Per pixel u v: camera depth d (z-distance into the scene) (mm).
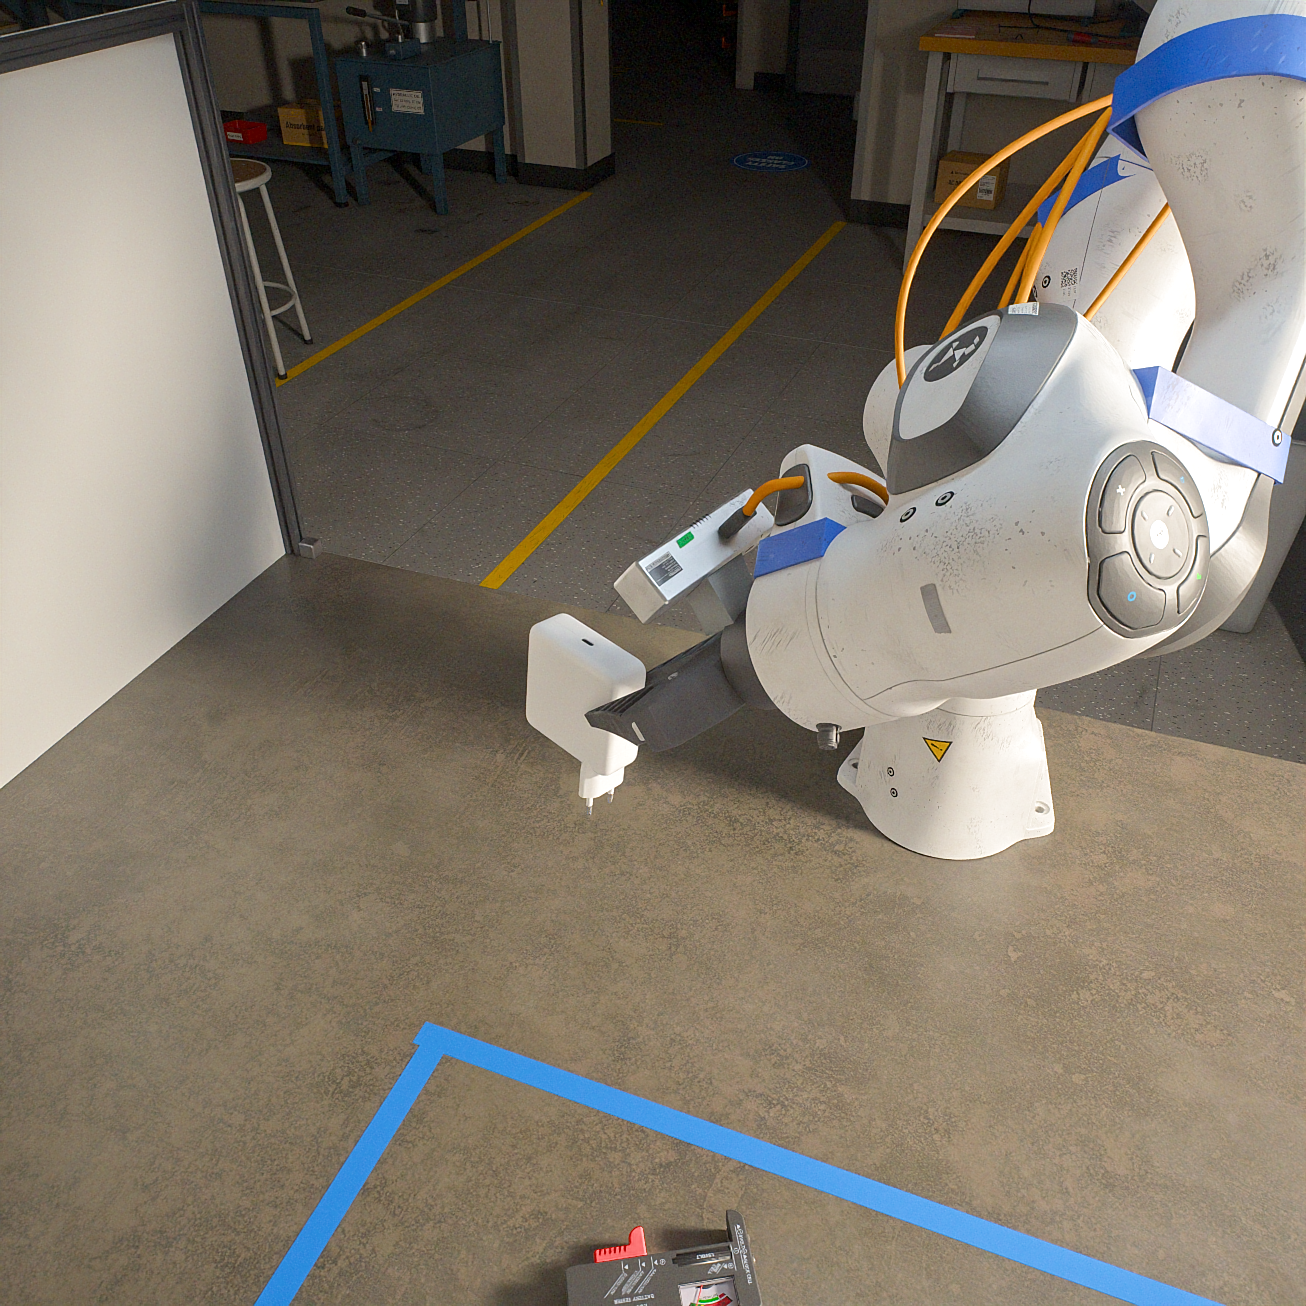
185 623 1249
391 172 5995
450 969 903
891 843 1009
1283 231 551
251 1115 805
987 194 4689
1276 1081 824
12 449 999
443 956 913
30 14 6389
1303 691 2589
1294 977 896
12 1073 831
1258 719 2512
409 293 4591
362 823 1029
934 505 462
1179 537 428
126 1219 747
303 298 4548
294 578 1343
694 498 3284
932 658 461
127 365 1098
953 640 449
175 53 1073
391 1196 758
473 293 4590
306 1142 789
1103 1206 752
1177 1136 791
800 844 1008
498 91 5571
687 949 918
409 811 1041
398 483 3357
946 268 4815
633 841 1011
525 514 3215
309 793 1059
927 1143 787
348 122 5320
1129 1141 788
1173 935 928
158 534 1183
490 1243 734
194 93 1094
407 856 997
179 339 1153
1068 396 460
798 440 3570
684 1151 783
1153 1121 800
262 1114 805
